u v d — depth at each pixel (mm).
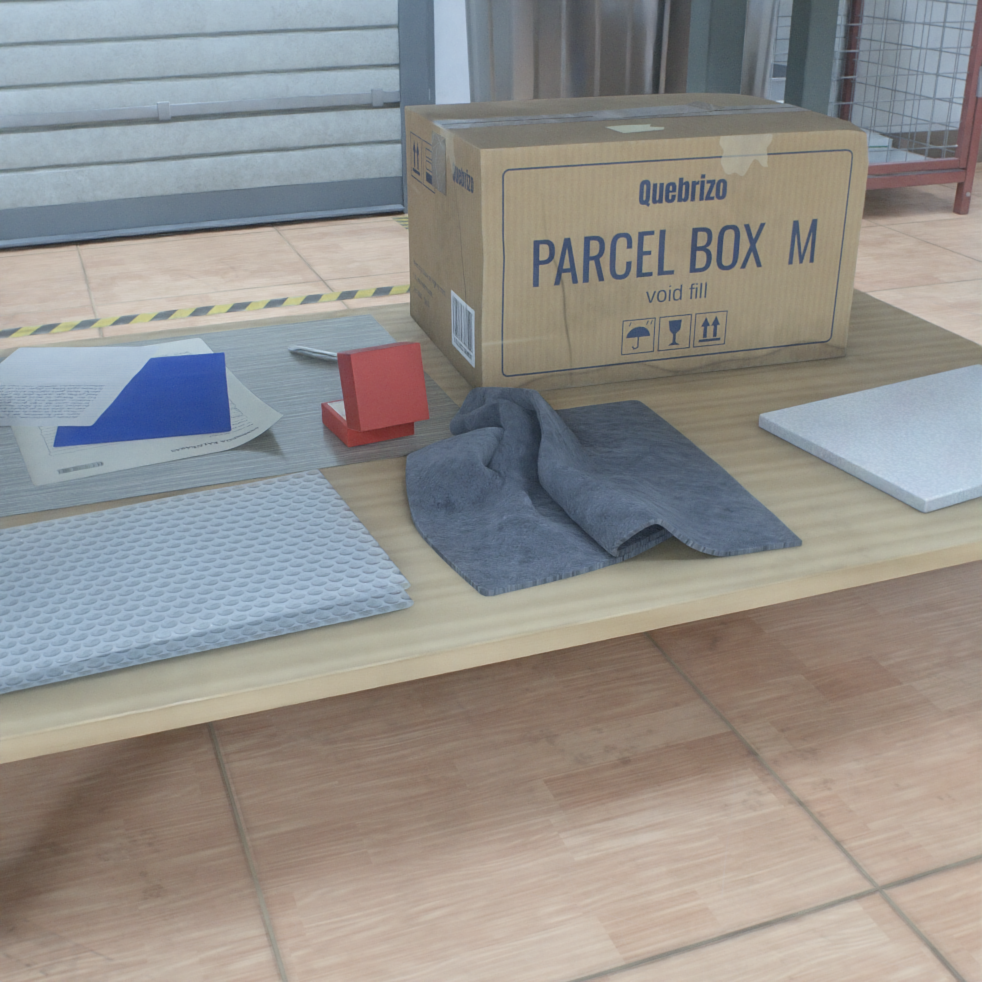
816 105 1410
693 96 1293
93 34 2309
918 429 1010
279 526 848
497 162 1022
